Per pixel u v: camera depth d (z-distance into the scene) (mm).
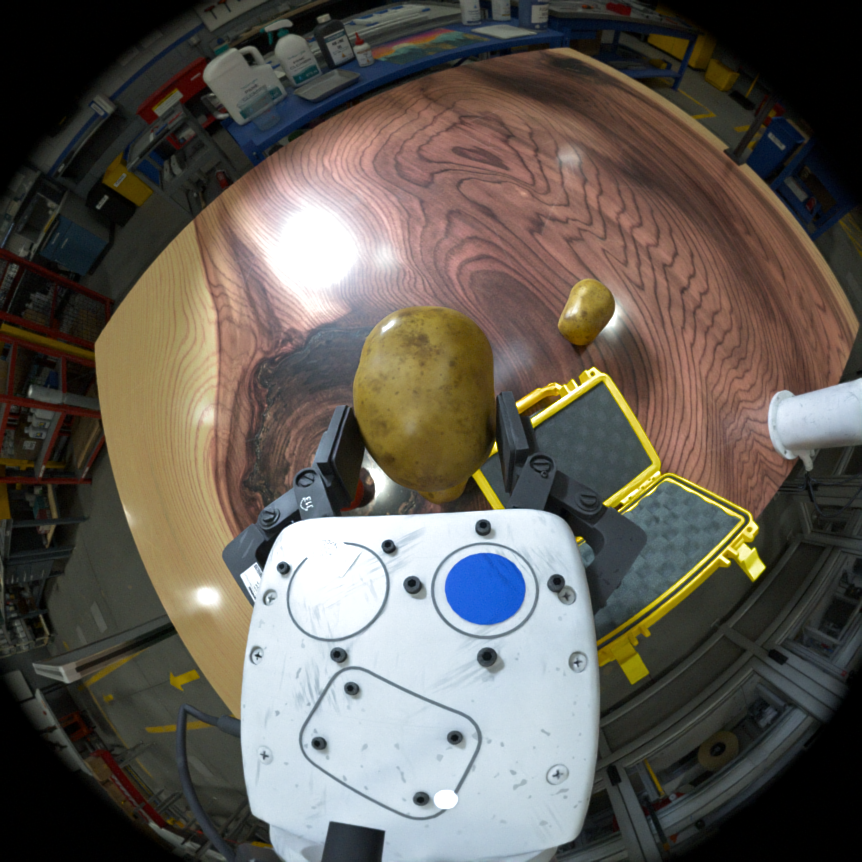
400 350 143
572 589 74
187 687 1430
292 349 488
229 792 1315
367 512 446
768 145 799
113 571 1609
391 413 139
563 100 466
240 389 498
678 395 392
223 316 522
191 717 1413
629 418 341
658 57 1321
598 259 427
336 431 139
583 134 450
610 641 205
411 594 76
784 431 326
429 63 529
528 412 425
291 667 63
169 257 585
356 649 65
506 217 455
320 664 63
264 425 483
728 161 389
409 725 51
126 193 1767
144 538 517
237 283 525
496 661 61
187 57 1029
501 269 448
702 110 1217
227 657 463
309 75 547
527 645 63
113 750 1598
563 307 430
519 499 105
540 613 69
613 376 411
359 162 515
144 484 525
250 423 488
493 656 60
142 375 554
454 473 145
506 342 438
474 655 62
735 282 382
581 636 64
